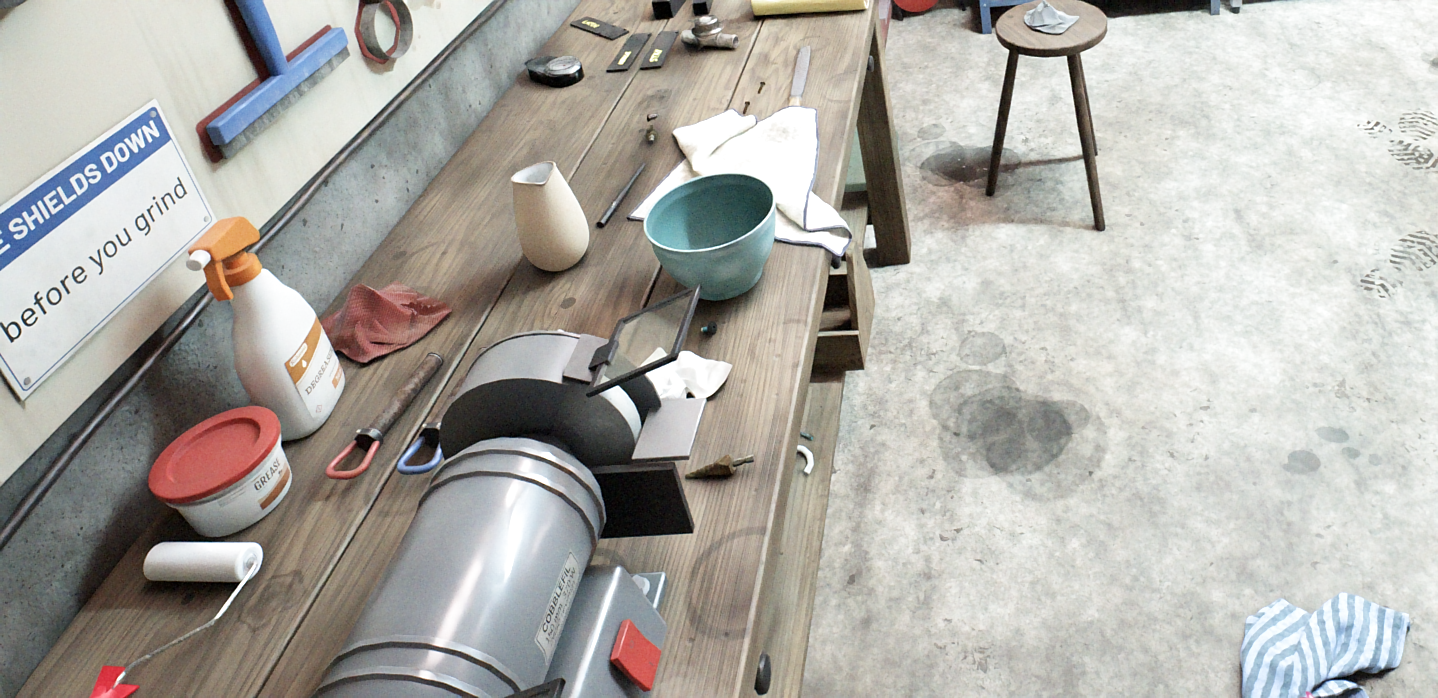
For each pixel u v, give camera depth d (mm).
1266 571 1763
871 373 2286
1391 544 1787
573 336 843
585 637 753
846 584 1812
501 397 805
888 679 1648
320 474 1023
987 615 1736
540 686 545
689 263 1157
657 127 1623
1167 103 3253
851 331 1997
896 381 2257
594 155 1560
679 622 846
